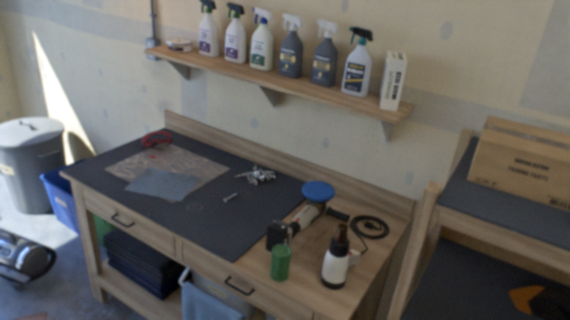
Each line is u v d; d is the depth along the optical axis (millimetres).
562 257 1025
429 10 1503
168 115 2444
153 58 2298
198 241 1605
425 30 1535
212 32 1970
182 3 2106
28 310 2263
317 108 1908
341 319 1342
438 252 1705
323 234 1724
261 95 2052
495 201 1169
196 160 2155
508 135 1238
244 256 1569
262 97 2053
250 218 1761
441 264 1641
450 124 1612
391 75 1512
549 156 1129
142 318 2288
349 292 1449
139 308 2119
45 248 2419
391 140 1770
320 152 1988
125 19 2372
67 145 3249
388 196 1854
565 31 1306
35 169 2821
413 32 1561
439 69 1560
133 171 2011
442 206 1149
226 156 2223
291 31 1750
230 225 1708
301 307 1448
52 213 3030
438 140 1661
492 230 1098
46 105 3202
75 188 2016
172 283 2159
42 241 2760
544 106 1416
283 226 1549
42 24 2838
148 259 2078
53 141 2833
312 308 1376
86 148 3110
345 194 1975
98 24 2516
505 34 1401
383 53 1652
